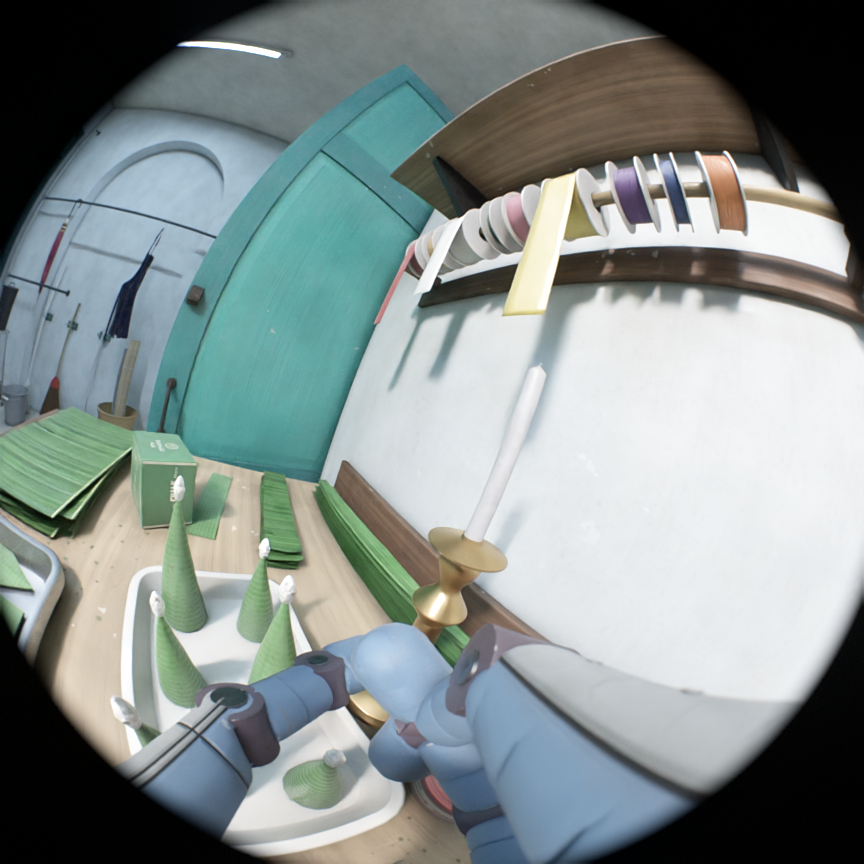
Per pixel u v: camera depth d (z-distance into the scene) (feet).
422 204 2.211
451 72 1.817
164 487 0.643
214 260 1.185
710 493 0.418
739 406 0.386
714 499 0.406
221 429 1.623
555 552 0.708
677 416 0.531
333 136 1.251
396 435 1.540
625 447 0.635
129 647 0.186
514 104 0.617
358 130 1.346
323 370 2.140
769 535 0.252
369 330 2.345
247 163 3.736
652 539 0.508
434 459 1.239
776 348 0.286
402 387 1.635
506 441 0.469
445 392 1.307
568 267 0.855
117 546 0.419
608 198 0.523
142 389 4.458
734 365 0.403
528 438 0.897
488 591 0.832
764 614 0.180
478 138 0.937
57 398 2.329
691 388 0.507
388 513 1.312
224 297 1.359
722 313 0.428
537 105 0.576
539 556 0.742
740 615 0.238
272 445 1.983
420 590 0.500
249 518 1.047
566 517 0.718
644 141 0.482
